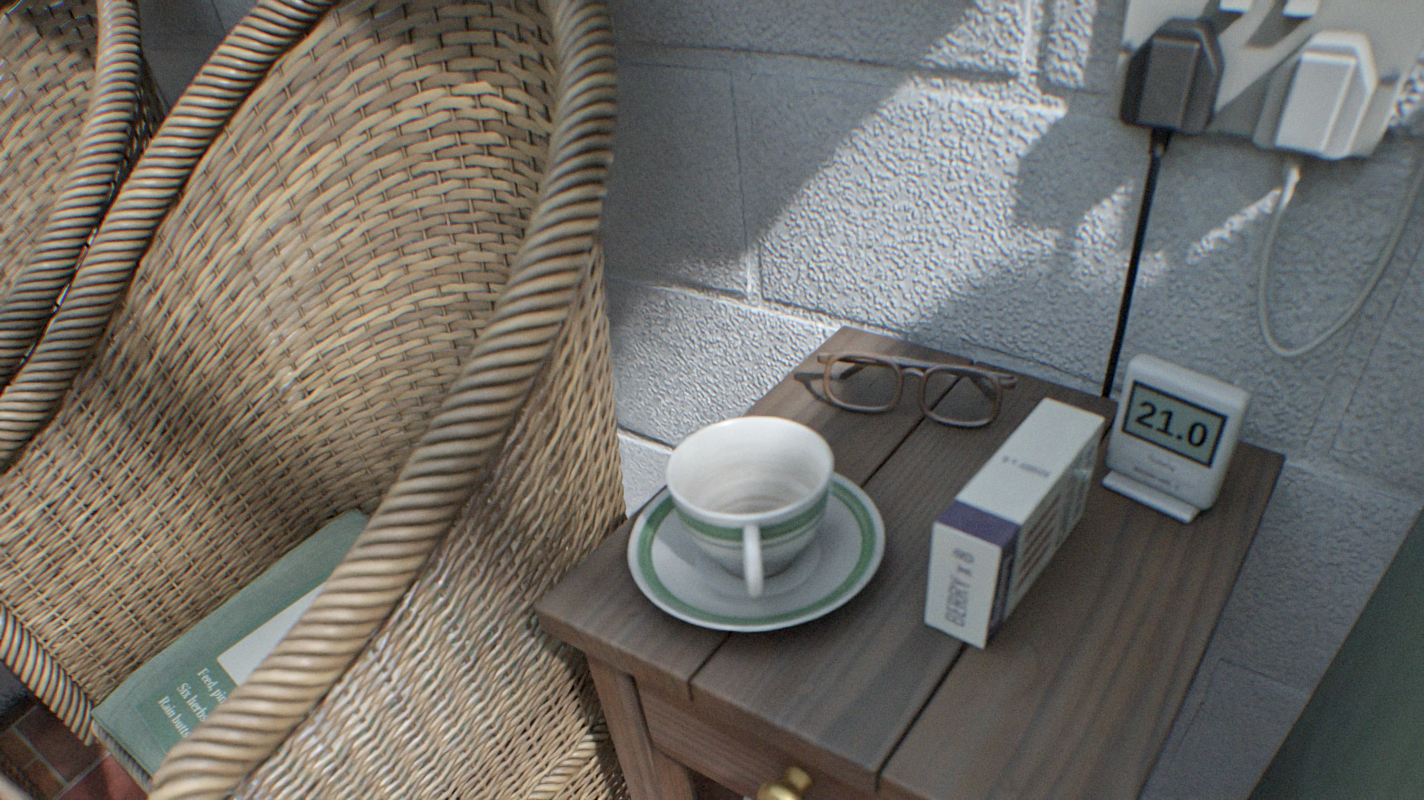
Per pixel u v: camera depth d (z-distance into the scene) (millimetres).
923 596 503
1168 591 487
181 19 917
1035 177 548
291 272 794
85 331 703
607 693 590
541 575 603
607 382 630
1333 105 399
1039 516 450
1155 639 467
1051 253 578
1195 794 846
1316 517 587
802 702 466
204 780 436
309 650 458
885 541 534
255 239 767
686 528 486
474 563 539
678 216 738
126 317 737
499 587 574
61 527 759
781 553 480
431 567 513
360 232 779
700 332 819
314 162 734
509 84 634
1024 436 471
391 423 922
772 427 506
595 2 487
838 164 622
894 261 654
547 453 549
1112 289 570
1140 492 531
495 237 749
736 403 858
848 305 707
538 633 633
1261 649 690
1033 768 427
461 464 468
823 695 468
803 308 739
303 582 854
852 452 590
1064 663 464
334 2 645
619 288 838
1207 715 771
